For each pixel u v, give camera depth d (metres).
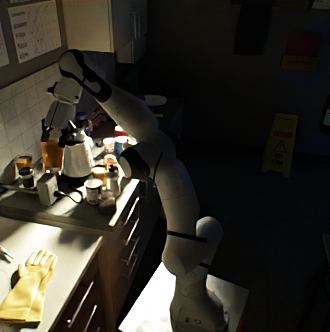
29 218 1.533
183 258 0.986
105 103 1.050
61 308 1.091
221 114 3.684
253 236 2.680
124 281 1.897
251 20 3.043
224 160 3.697
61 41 1.961
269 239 2.655
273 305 2.143
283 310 2.114
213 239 1.072
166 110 2.544
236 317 1.235
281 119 3.359
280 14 3.055
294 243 2.624
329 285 2.287
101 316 1.608
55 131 2.023
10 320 1.040
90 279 1.391
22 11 1.588
